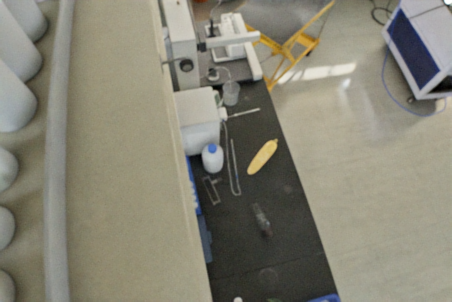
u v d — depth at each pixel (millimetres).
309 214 1066
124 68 443
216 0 2833
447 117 2285
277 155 1167
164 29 1466
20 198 351
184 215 347
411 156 2119
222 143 1187
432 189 2004
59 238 314
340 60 2516
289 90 2359
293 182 1119
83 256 323
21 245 326
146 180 365
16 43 377
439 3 1785
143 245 331
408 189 2004
